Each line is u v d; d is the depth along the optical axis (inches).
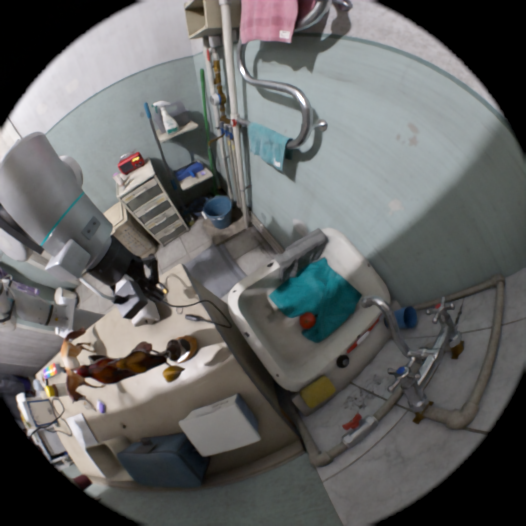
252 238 58.31
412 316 13.96
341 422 9.25
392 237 15.91
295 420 12.66
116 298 6.50
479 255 6.11
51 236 3.66
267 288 24.34
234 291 19.17
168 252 56.81
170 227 52.44
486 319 4.14
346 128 12.78
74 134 17.02
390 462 2.67
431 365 5.29
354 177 16.32
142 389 11.62
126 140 29.88
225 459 8.74
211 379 12.62
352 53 5.28
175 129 29.67
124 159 31.65
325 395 13.12
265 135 19.76
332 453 5.85
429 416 3.40
